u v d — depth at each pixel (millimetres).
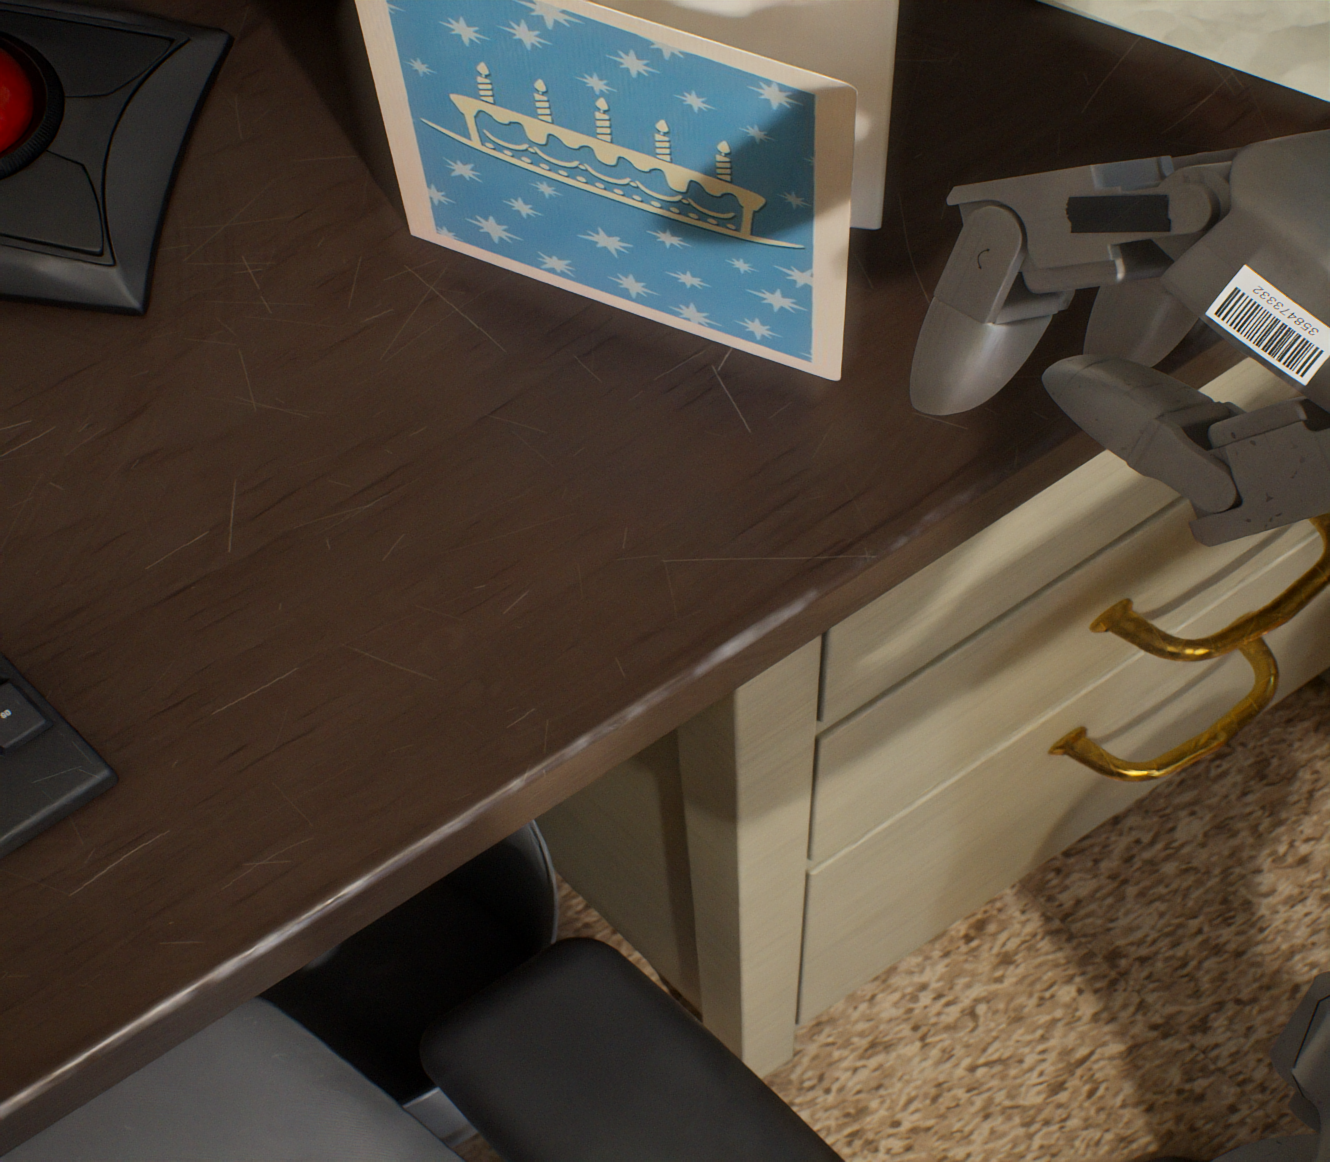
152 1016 785
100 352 866
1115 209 592
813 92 700
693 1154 995
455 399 857
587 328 865
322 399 858
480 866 1678
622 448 849
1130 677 1366
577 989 1021
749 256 799
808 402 853
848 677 1050
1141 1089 1702
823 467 845
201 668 825
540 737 814
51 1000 787
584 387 857
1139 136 887
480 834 822
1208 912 1745
